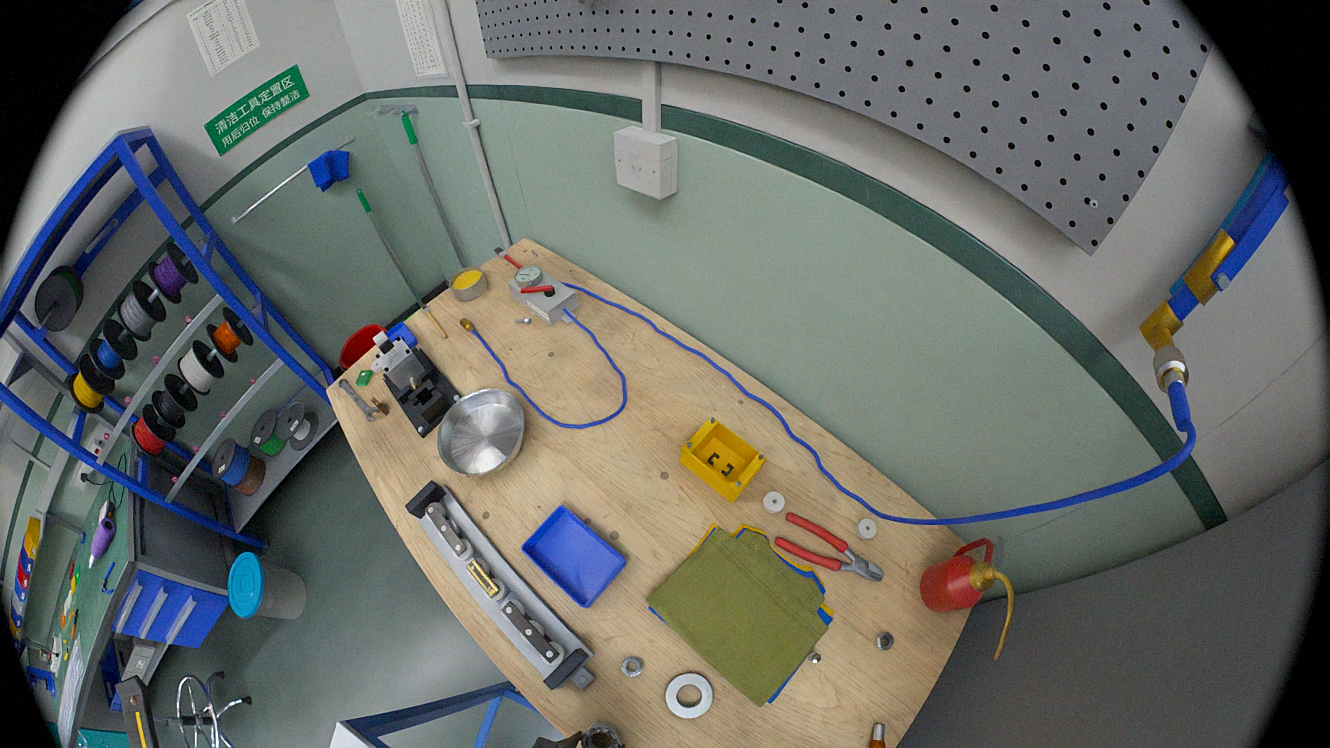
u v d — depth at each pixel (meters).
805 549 0.515
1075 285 0.208
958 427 0.422
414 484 0.560
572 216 0.710
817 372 0.562
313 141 0.877
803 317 0.509
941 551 0.502
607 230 0.671
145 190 0.289
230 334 0.860
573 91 0.453
